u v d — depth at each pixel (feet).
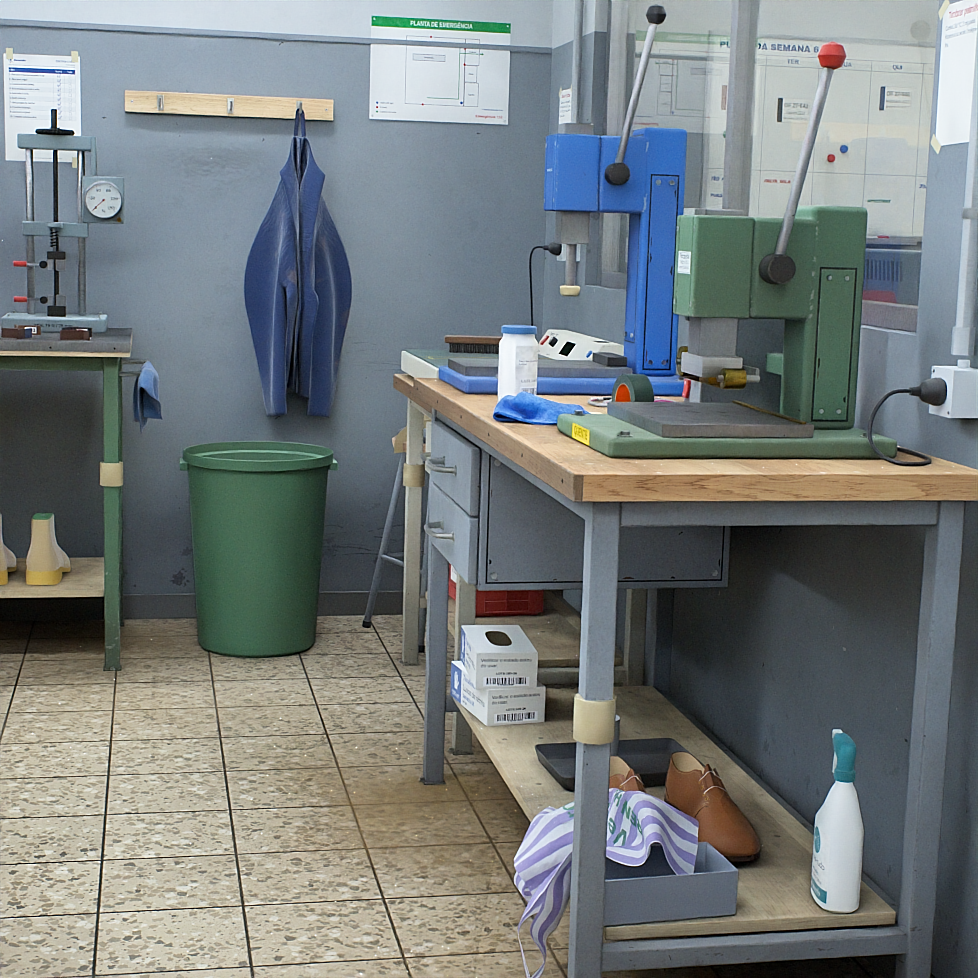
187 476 16.598
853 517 7.713
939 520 7.789
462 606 12.518
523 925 9.608
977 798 8.104
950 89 8.362
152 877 10.144
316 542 15.470
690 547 10.531
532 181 16.822
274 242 16.299
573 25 15.808
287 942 9.285
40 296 16.054
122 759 12.341
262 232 16.340
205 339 16.425
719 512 7.579
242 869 10.313
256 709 13.711
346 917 9.644
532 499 10.278
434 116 16.518
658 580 10.524
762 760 10.951
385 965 9.033
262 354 16.503
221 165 16.198
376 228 16.587
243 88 16.127
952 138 8.342
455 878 10.272
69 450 16.332
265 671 14.882
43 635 15.920
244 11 16.018
